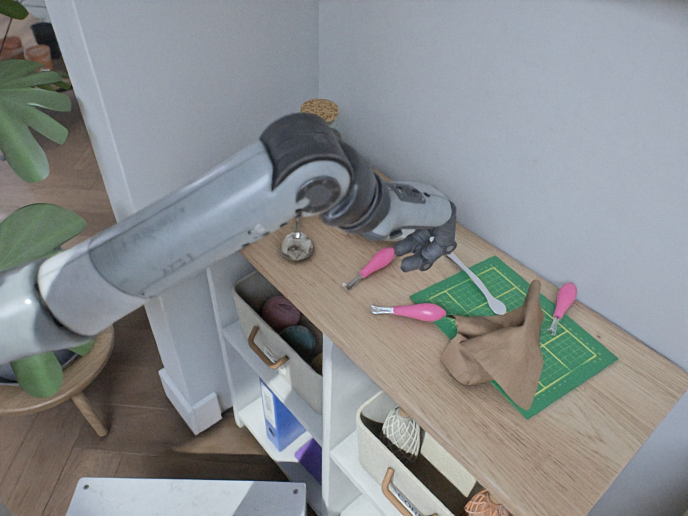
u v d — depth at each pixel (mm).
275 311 1186
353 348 754
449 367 724
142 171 965
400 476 883
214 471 1441
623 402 704
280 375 1148
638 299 773
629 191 713
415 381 718
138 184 974
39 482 1406
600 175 735
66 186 2317
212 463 1456
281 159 447
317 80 1122
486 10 758
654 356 760
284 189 448
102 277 465
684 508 875
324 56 1073
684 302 722
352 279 850
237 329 1241
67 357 1399
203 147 1024
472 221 959
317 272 859
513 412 689
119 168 942
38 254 835
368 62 984
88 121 963
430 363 740
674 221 685
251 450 1486
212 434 1517
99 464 1445
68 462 1446
